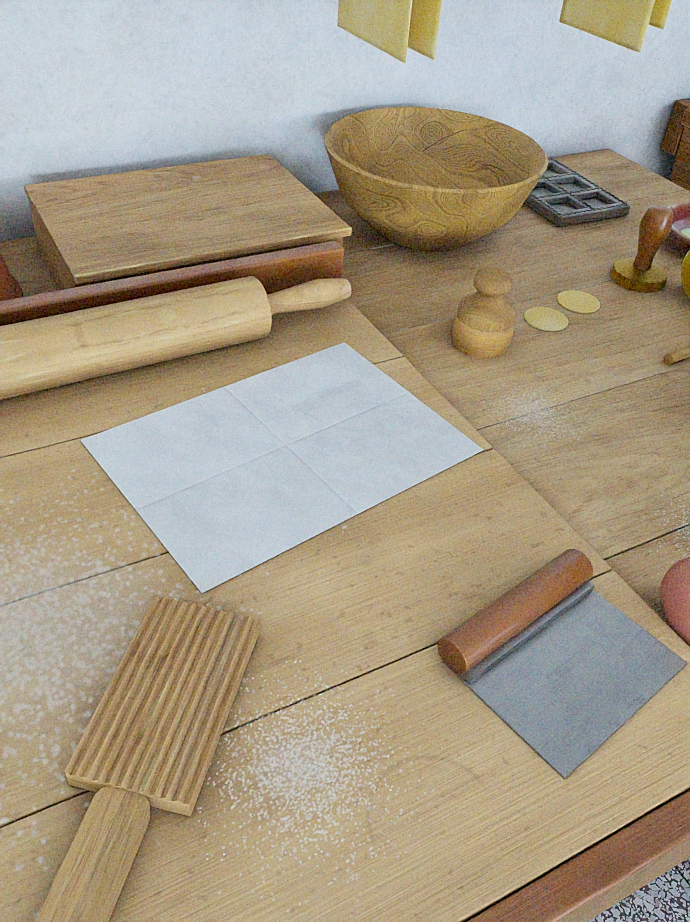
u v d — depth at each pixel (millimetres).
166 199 828
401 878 392
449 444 639
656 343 816
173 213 806
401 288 865
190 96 889
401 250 931
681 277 875
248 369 698
